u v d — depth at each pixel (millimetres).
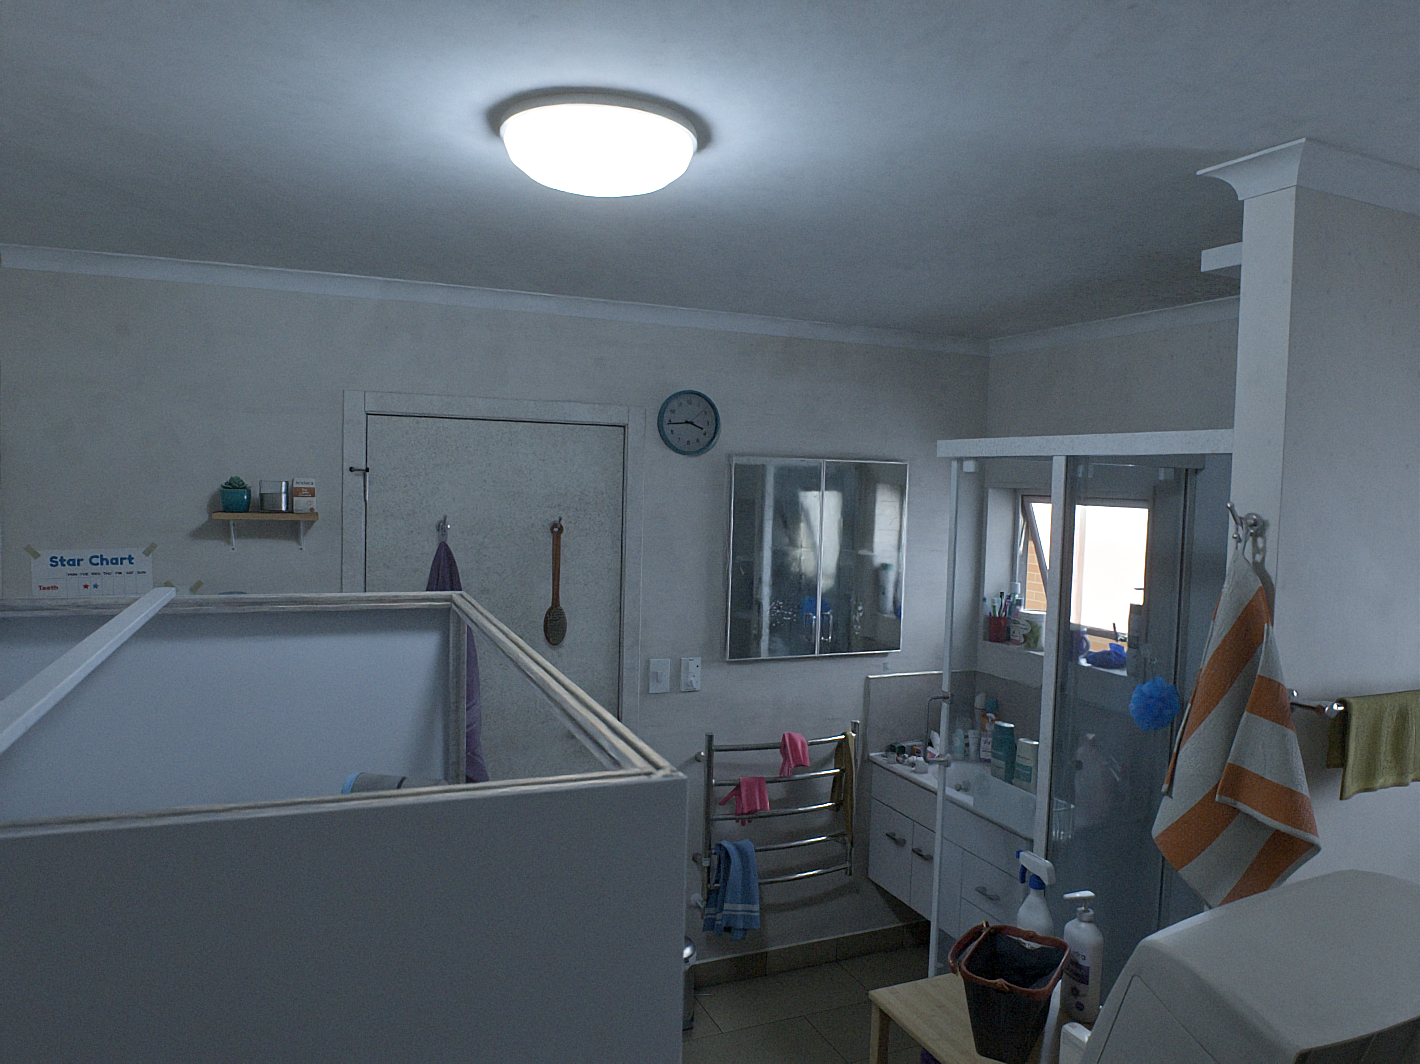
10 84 1438
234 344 2793
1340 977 1101
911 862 3504
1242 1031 1030
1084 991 1869
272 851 681
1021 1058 1724
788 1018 3329
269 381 2837
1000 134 1572
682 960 807
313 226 2294
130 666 1775
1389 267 1707
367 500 2957
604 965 781
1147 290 2755
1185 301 2892
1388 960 1146
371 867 708
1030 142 1603
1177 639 2995
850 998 3470
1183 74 1312
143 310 2695
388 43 1292
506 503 3142
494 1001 749
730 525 3425
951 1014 1900
